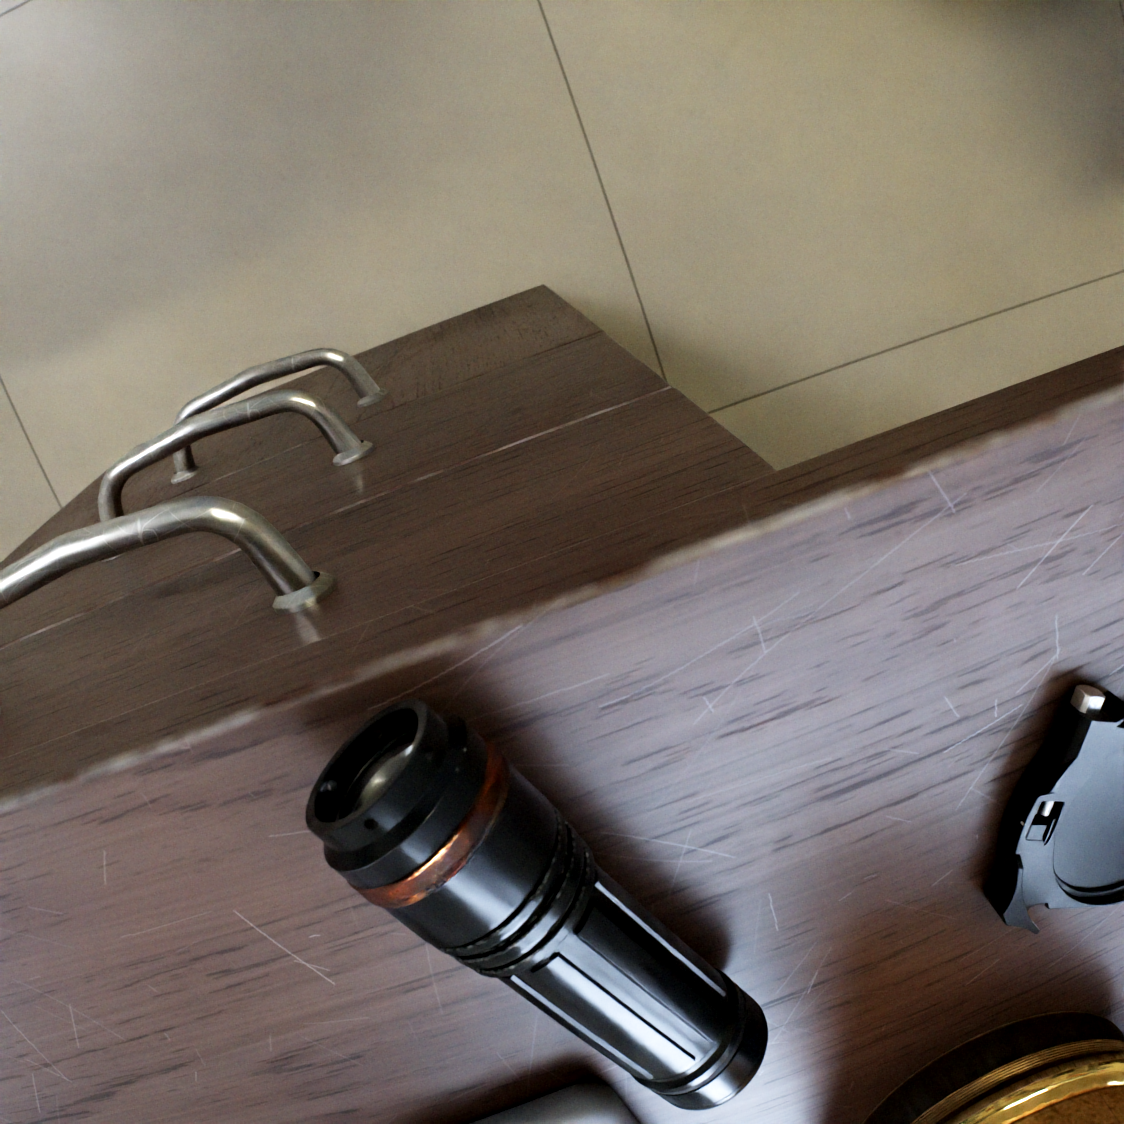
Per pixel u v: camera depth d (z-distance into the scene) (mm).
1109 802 213
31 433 859
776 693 192
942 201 900
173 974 198
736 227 886
